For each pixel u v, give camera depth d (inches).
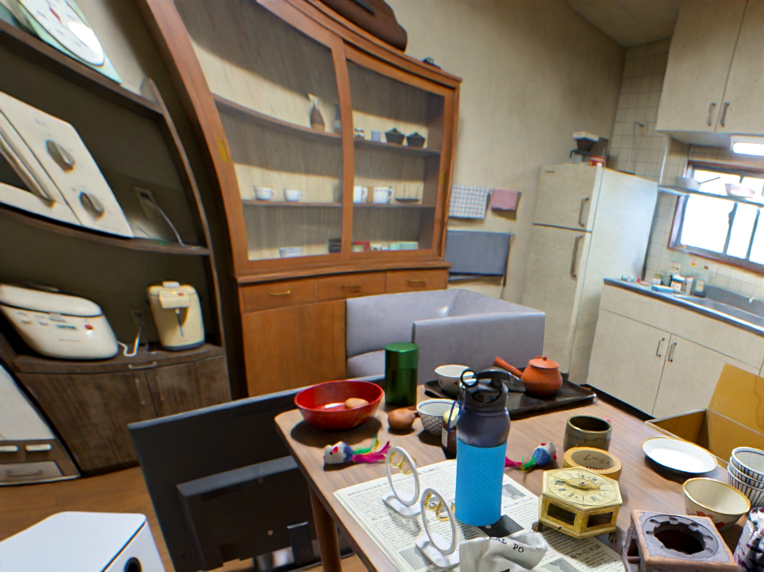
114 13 64.75
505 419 27.37
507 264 130.11
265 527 61.10
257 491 57.69
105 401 69.86
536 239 124.06
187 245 72.07
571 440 37.98
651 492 37.56
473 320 76.79
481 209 111.26
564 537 31.06
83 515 45.64
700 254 118.36
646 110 110.64
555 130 111.12
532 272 129.69
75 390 66.66
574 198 109.53
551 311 129.63
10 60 62.40
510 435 41.71
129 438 75.34
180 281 73.83
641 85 108.71
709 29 82.15
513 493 34.21
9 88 62.88
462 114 95.13
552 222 117.71
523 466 36.57
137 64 66.60
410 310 89.61
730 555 26.85
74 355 65.85
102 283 72.93
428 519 30.36
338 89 70.84
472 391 25.98
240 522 58.24
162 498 50.11
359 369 86.96
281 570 64.45
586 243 113.45
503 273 127.04
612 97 113.94
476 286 128.44
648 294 110.42
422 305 91.10
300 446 35.67
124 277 74.12
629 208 114.16
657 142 112.60
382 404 43.66
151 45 66.67
